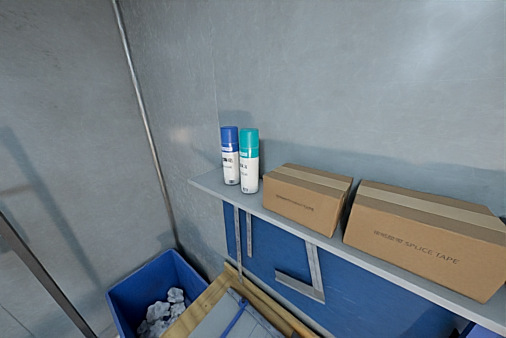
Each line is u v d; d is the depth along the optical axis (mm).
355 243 350
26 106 821
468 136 315
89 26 919
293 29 443
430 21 301
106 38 981
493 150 302
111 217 1219
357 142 433
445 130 331
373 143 412
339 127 449
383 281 492
